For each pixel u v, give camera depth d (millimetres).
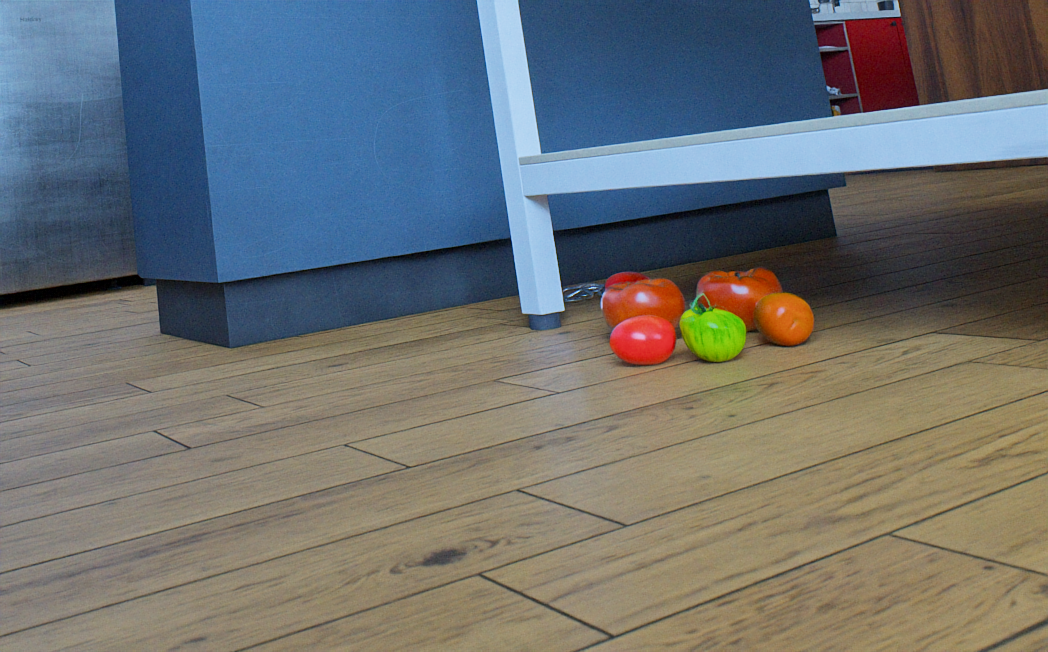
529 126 1508
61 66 3104
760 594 534
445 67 1871
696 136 1204
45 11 3117
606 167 1333
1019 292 1312
